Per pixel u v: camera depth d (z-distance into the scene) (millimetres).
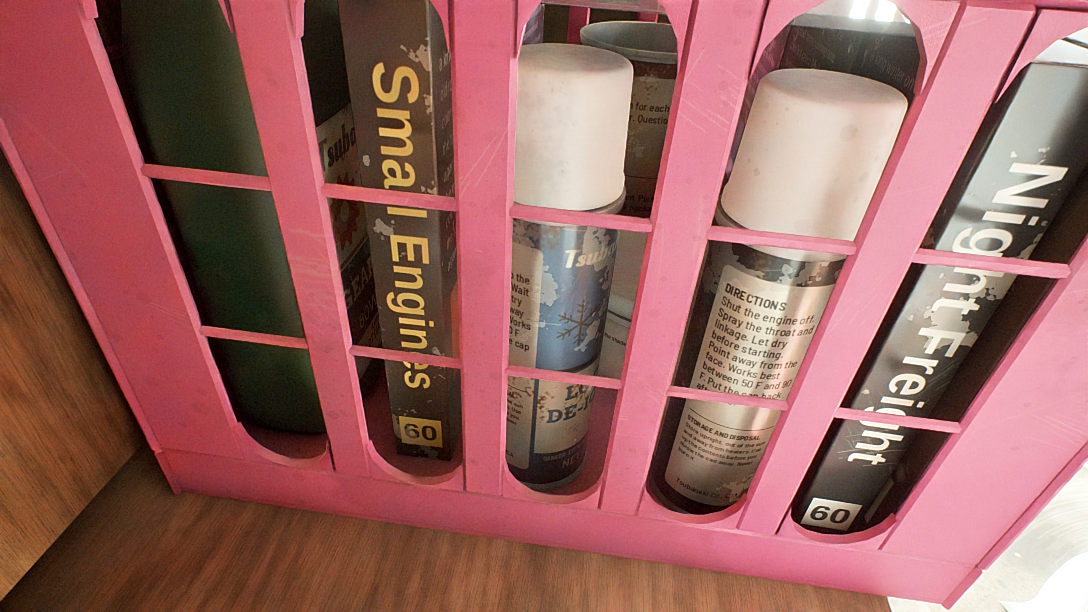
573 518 230
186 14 172
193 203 205
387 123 178
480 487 226
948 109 128
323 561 234
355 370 200
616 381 188
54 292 195
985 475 189
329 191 160
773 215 171
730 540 226
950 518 203
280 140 152
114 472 231
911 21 121
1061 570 1645
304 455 267
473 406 201
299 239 170
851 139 154
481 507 234
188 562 230
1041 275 149
